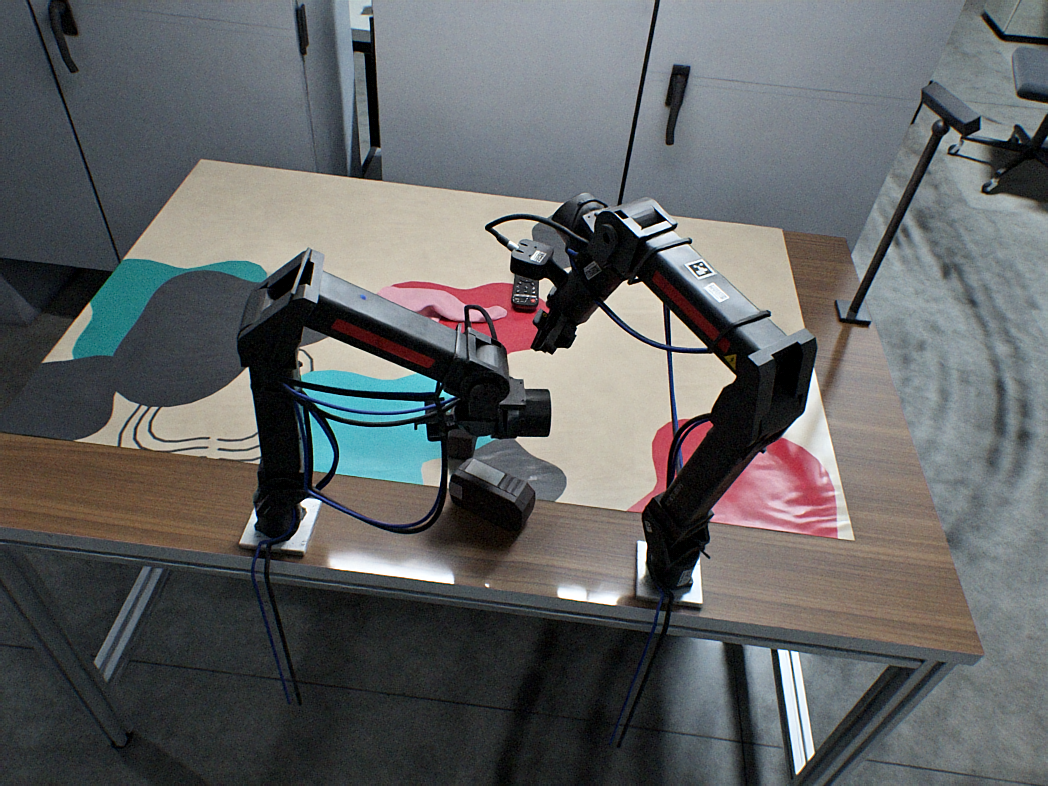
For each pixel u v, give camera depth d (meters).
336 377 1.378
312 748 1.751
